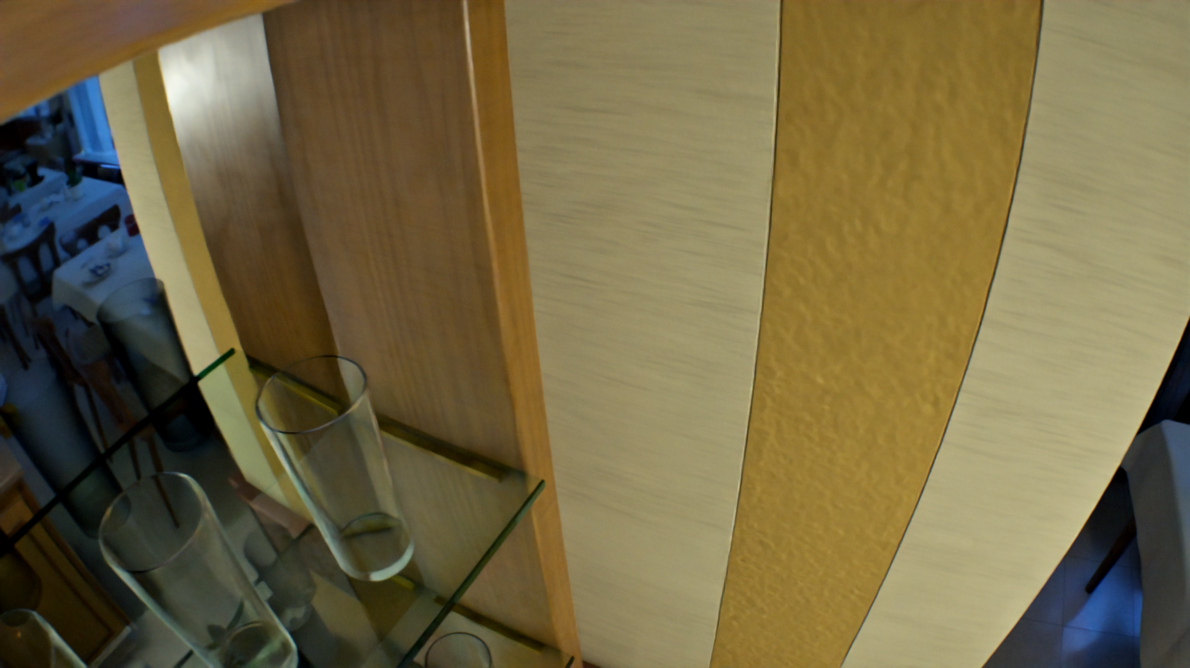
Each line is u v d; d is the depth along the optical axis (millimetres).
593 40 417
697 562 650
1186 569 1088
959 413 433
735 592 651
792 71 371
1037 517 441
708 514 603
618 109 436
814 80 368
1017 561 471
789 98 381
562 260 524
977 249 372
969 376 416
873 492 504
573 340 564
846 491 516
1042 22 286
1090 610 1763
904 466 478
